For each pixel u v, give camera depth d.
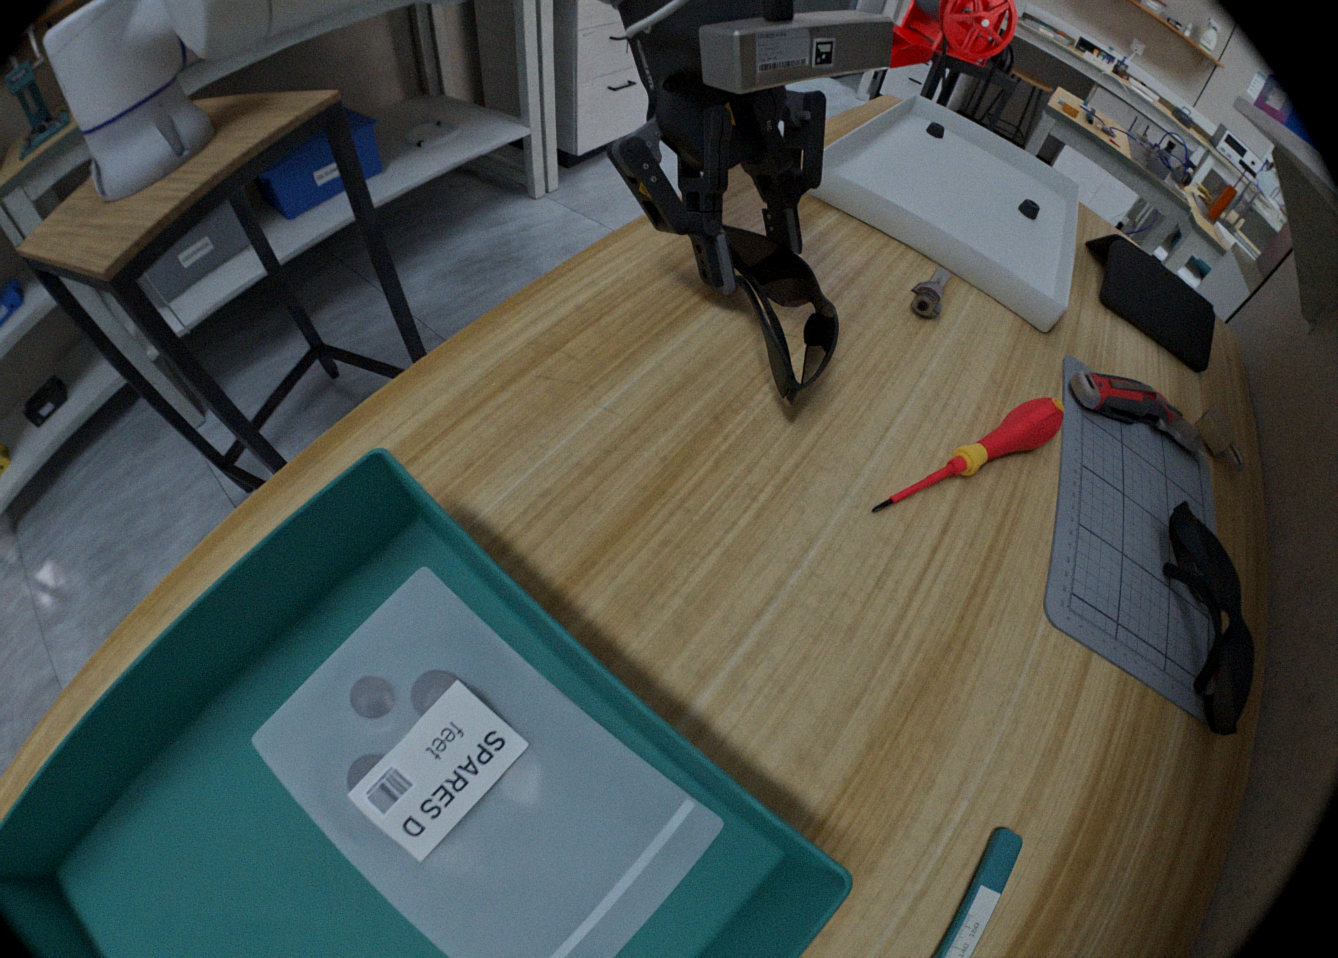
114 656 0.184
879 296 0.332
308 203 1.259
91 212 0.449
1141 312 0.353
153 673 0.143
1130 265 0.353
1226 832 0.158
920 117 0.527
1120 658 0.213
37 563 0.995
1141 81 1.659
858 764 0.192
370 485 0.189
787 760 0.192
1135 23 1.486
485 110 1.650
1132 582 0.235
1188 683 0.205
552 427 0.261
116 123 0.380
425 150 1.452
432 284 1.551
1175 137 1.516
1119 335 0.354
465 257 1.622
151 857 0.142
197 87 0.707
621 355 0.287
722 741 0.195
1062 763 0.190
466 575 0.218
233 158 0.483
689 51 0.194
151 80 0.382
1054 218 0.440
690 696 0.203
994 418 0.287
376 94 1.579
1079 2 1.656
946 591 0.231
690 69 0.201
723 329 0.302
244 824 0.158
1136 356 0.343
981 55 1.465
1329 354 0.228
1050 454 0.278
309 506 0.168
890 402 0.285
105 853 0.136
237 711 0.180
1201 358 0.338
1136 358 0.342
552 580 0.223
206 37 0.139
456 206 1.772
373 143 1.281
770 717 0.201
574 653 0.158
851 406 0.281
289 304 1.084
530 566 0.226
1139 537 0.251
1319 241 0.208
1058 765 0.190
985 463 0.270
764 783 0.188
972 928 0.149
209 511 1.134
